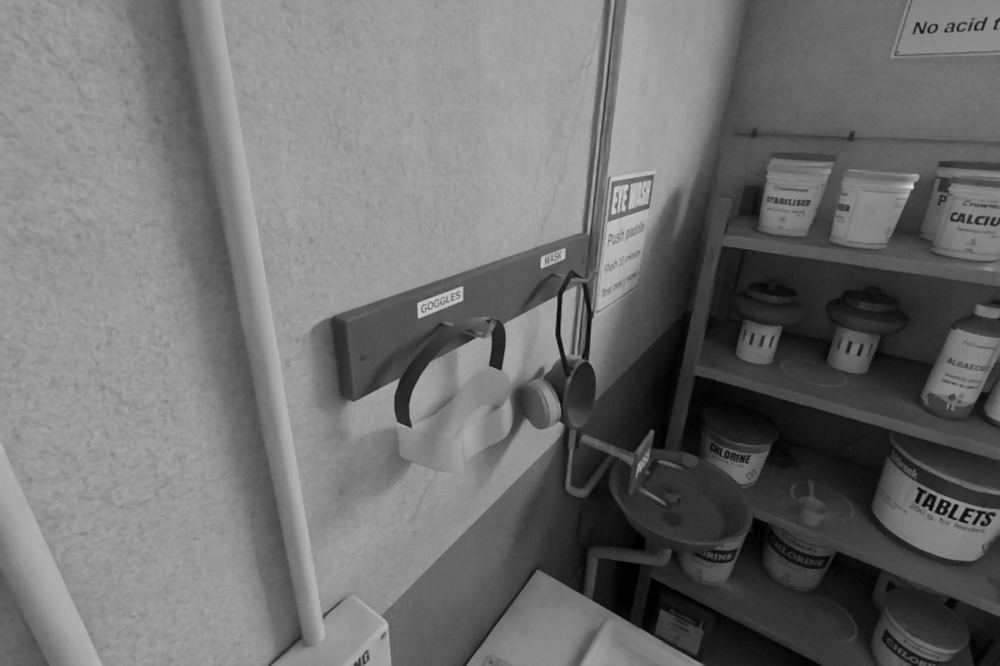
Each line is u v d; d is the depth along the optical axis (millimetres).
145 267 289
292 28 325
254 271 320
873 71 1191
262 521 406
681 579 1515
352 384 424
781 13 1256
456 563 714
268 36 314
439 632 725
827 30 1215
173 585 354
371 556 541
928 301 1267
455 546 699
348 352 411
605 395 1118
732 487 1099
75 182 253
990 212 900
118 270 278
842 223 1021
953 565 1129
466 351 596
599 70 699
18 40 224
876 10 1155
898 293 1298
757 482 1377
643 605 1604
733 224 1242
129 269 282
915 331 1302
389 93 404
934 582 1090
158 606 349
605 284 924
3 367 248
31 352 255
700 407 1674
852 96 1227
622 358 1157
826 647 1328
